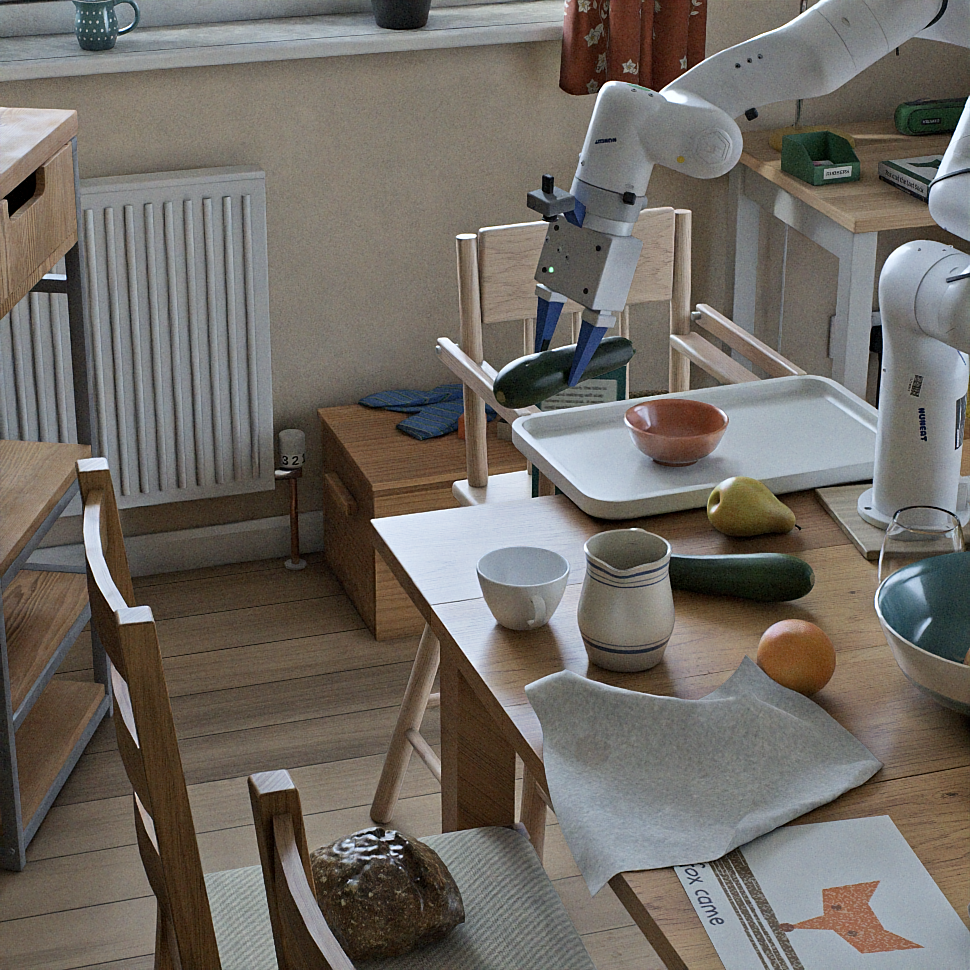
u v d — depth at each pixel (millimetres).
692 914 1938
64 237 3371
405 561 2557
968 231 2472
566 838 2065
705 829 2056
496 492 3152
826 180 3945
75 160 3409
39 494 3398
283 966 1819
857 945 1896
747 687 2277
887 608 2284
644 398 2916
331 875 2402
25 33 3991
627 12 3986
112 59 3846
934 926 1920
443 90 4093
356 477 4001
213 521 4266
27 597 3587
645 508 2644
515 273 3094
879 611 2235
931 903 1951
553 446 2821
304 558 4315
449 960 2384
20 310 3920
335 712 3786
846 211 3808
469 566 2546
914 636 2318
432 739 3707
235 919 2448
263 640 4015
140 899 3290
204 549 4265
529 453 2788
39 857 3388
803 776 2137
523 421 2846
